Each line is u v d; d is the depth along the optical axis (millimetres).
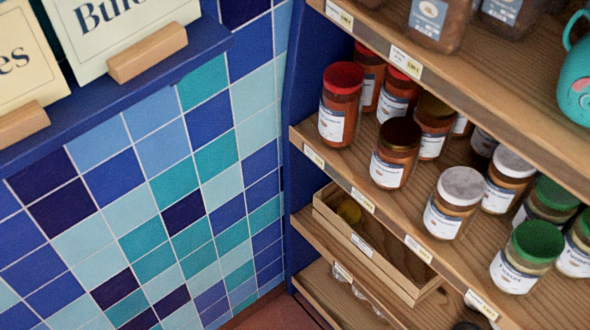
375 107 1212
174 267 1379
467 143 1155
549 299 971
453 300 1349
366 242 1335
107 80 790
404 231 1062
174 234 1278
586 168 703
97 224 1090
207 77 1000
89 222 1072
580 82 703
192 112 1037
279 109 1197
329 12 939
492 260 1017
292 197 1444
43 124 748
